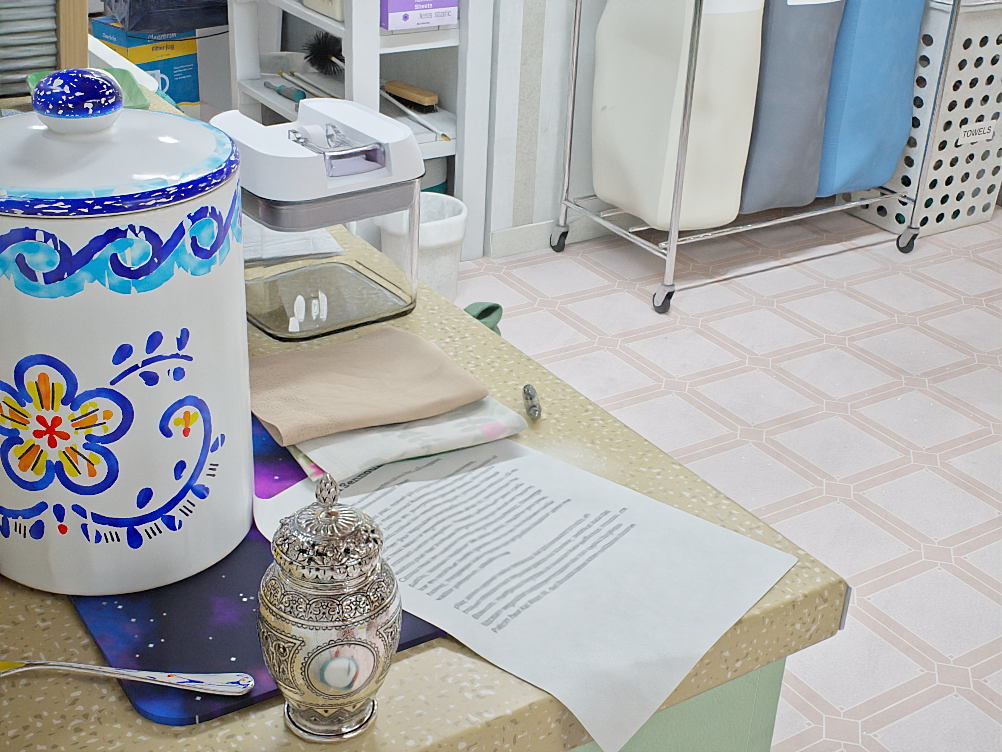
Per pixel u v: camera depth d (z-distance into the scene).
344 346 0.774
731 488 2.357
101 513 0.542
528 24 3.028
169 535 0.558
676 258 3.294
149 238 0.500
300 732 0.497
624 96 2.975
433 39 2.966
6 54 1.227
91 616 0.549
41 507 0.541
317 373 0.721
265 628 0.474
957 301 3.138
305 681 0.473
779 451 2.480
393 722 0.508
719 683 0.580
